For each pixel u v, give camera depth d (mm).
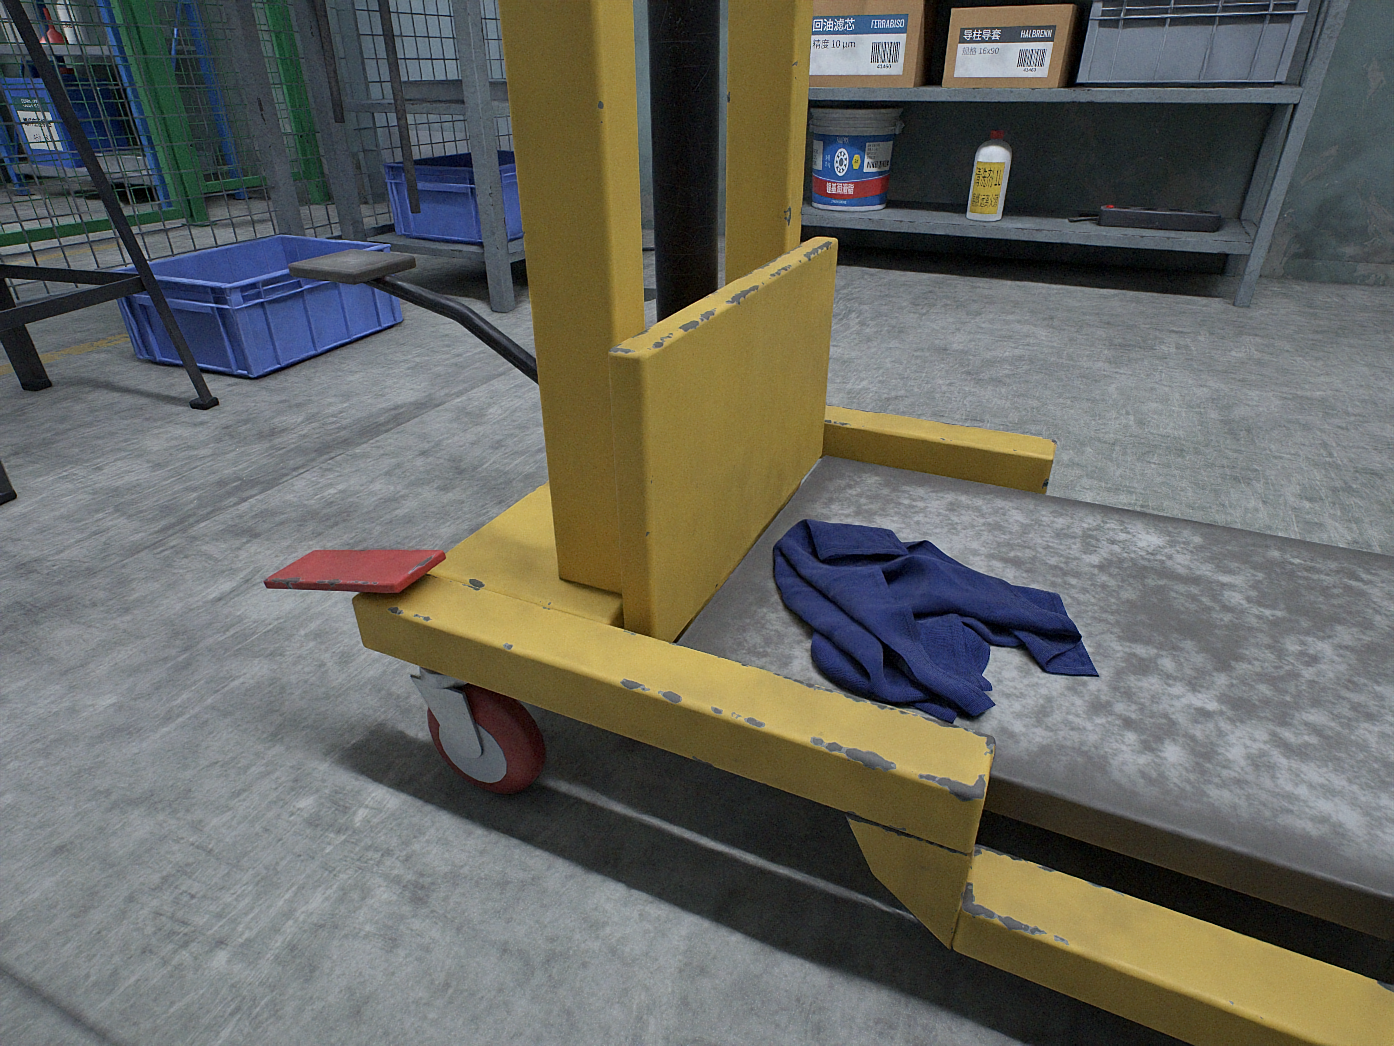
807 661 565
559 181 450
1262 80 1725
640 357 456
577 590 580
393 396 1403
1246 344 1637
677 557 556
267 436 1253
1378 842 434
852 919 543
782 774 469
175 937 535
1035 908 456
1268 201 1781
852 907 551
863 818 460
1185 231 1949
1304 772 476
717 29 544
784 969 513
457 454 1193
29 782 651
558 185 452
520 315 1854
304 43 1779
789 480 766
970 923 458
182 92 3424
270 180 1848
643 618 545
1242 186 2080
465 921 543
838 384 1447
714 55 547
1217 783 469
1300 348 1612
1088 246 2280
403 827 610
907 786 433
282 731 698
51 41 3204
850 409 882
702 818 616
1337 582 649
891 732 456
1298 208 2053
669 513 529
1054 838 599
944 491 788
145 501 1067
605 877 571
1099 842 464
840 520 739
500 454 1192
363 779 651
